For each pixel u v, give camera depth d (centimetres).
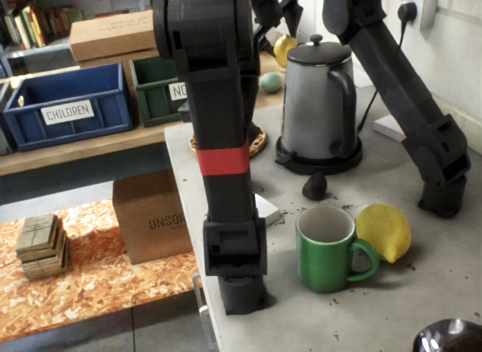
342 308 55.3
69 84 127.3
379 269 60.2
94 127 112.3
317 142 78.6
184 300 173.1
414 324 52.3
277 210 70.6
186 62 37.7
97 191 247.2
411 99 63.9
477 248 61.8
